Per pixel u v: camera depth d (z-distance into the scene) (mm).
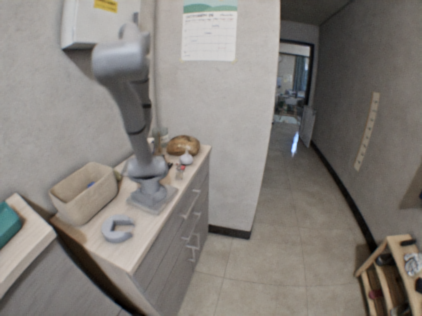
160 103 1020
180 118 1030
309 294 820
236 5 685
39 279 166
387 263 633
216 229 1346
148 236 412
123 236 379
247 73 832
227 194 1179
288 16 2544
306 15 2279
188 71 899
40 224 217
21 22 178
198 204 897
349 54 1680
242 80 854
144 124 341
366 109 1426
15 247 147
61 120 434
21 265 132
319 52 2824
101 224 424
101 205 471
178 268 676
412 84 682
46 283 179
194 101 965
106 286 567
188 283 875
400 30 637
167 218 501
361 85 1495
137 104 283
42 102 349
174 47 855
